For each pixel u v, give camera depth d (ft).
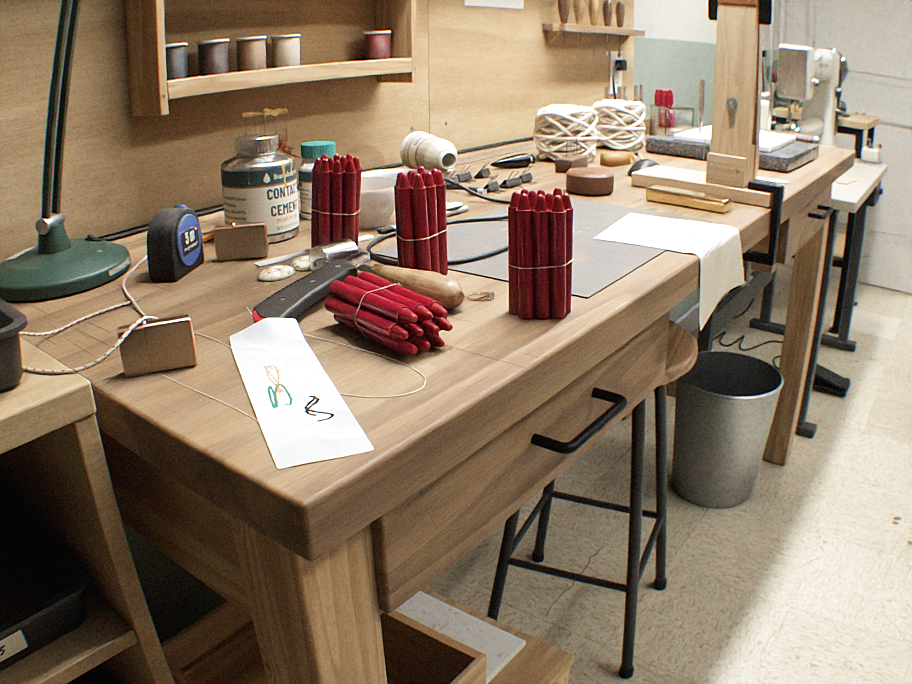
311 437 1.450
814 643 4.413
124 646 1.753
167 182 3.183
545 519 5.259
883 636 4.360
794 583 5.022
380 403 1.594
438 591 5.165
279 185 2.732
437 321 1.852
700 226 2.978
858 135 8.587
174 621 3.766
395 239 2.814
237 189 2.699
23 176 2.605
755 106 3.433
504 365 1.768
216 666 3.371
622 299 2.185
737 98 3.360
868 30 10.205
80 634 1.726
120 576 1.699
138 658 1.857
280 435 1.455
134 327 1.654
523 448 2.115
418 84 4.379
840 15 10.420
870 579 4.946
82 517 1.719
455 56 4.590
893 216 10.901
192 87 2.880
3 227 2.581
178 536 1.924
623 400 2.330
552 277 2.001
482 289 2.273
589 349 2.009
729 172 3.450
